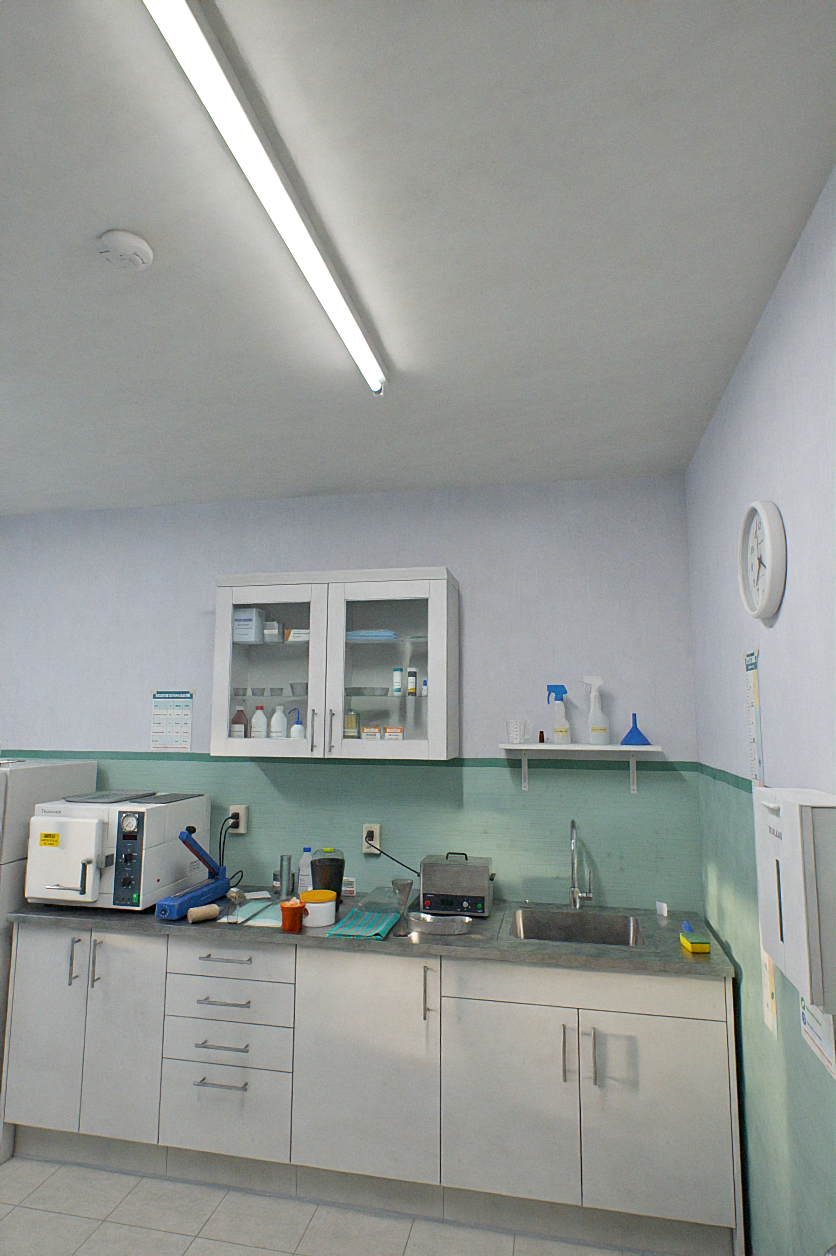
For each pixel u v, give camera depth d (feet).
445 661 8.926
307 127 4.005
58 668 11.293
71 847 8.674
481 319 5.929
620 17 3.365
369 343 6.171
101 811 8.832
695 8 3.320
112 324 6.039
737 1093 7.258
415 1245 7.192
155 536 11.226
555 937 8.838
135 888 8.600
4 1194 7.918
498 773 9.655
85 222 4.789
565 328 6.059
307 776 10.212
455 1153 7.378
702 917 8.908
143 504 11.205
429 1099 7.499
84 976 8.488
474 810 9.657
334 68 3.639
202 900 8.944
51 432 8.363
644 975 7.219
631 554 9.655
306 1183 7.857
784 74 3.657
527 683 9.729
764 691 5.996
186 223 4.793
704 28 3.416
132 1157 8.304
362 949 7.844
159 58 3.589
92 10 3.346
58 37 3.481
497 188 4.458
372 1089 7.633
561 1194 7.124
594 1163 7.097
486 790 9.658
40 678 11.339
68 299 5.679
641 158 4.212
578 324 5.996
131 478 9.975
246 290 5.545
